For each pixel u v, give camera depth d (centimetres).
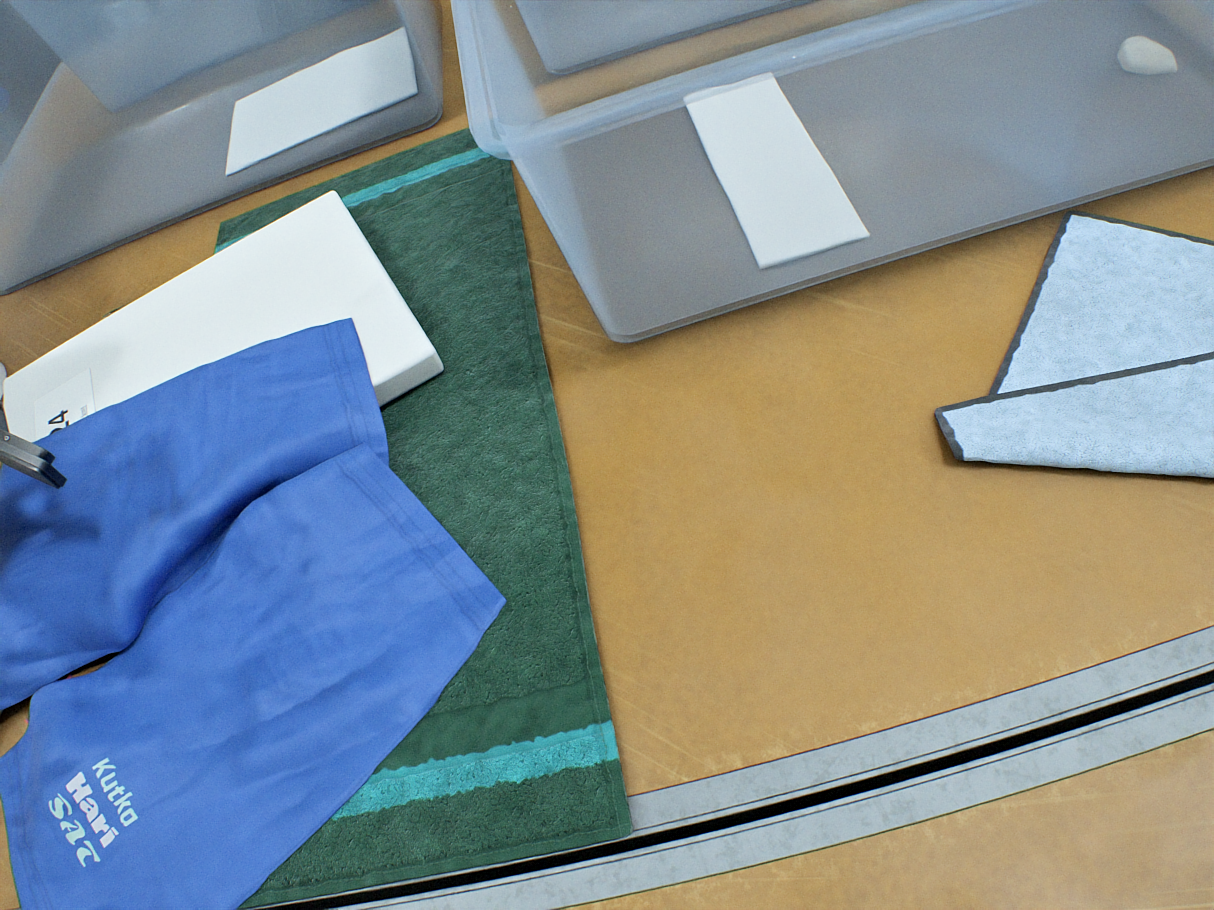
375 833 37.7
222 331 57.2
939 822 32.3
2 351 71.6
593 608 41.8
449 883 37.6
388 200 65.6
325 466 47.4
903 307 47.1
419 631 42.8
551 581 42.8
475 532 45.7
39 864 40.7
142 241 74.6
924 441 42.0
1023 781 32.2
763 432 44.9
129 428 53.1
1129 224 45.8
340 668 42.4
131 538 47.4
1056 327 43.3
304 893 36.9
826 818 33.6
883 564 39.1
